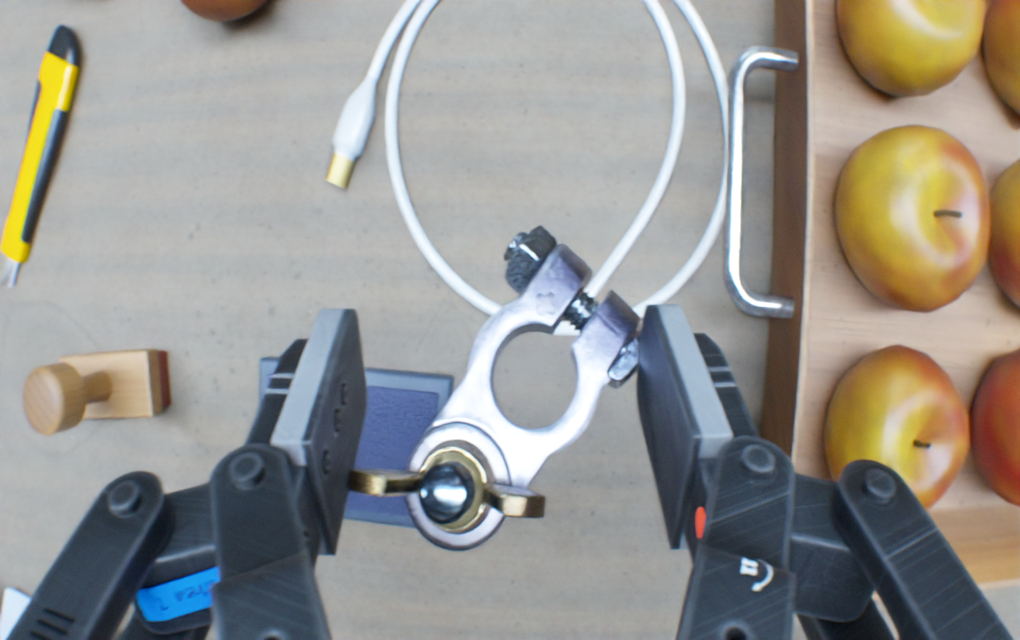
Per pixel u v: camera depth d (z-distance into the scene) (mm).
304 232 306
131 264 310
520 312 132
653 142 298
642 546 306
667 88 297
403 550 310
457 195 302
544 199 301
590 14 296
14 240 302
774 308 246
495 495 110
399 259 304
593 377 130
